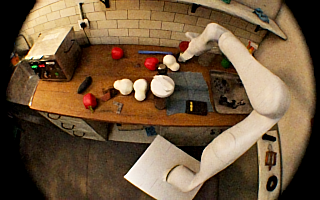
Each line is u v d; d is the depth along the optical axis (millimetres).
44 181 1063
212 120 790
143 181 693
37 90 749
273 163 586
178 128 885
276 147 643
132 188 1281
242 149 291
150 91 842
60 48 623
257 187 729
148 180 699
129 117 751
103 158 1406
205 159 353
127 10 763
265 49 847
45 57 586
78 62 900
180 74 925
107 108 761
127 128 1412
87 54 943
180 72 933
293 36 512
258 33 816
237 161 1125
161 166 748
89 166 1329
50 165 1209
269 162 593
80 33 878
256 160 857
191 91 869
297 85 536
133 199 1215
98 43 989
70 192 1105
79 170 1279
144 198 1236
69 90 785
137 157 1466
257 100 232
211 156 336
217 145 329
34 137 1324
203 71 964
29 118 1257
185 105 807
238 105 851
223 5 543
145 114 770
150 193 660
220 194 1248
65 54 693
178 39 975
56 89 776
